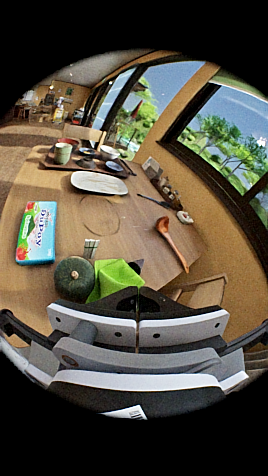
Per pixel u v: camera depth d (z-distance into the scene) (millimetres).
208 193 538
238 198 462
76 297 136
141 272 263
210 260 576
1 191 578
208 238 576
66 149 274
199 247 498
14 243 131
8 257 112
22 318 81
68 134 571
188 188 623
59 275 129
